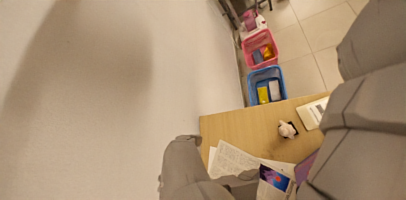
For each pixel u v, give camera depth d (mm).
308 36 1044
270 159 346
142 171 314
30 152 165
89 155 233
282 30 1203
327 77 907
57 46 221
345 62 71
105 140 263
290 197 295
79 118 233
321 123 56
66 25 238
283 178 314
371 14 54
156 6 495
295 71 1061
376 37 52
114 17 336
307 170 224
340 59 79
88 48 269
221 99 828
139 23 407
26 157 159
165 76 459
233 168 405
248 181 112
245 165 384
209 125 509
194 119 546
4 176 135
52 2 219
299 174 237
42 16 204
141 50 394
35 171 164
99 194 229
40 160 173
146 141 344
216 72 859
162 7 527
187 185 78
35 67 189
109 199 240
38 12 199
